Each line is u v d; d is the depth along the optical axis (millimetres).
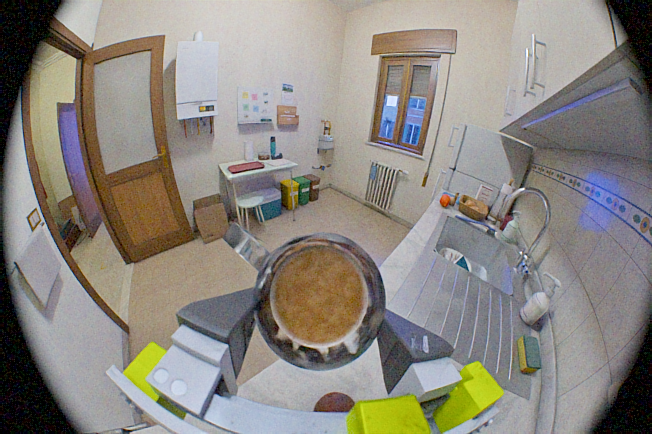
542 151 523
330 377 216
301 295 101
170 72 868
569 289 156
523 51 267
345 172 2948
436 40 1246
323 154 2874
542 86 166
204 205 1654
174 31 670
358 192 2861
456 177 1122
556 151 370
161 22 513
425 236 619
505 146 786
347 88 2380
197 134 1351
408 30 1402
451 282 414
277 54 1569
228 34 1074
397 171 2121
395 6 1350
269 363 776
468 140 976
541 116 247
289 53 1661
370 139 2475
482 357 211
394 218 2469
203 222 1469
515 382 127
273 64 1604
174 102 1037
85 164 418
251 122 1680
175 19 600
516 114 411
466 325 290
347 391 195
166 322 748
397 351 65
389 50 1683
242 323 58
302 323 95
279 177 2396
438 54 1337
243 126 1709
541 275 323
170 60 807
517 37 304
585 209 159
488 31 810
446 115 1550
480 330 270
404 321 84
